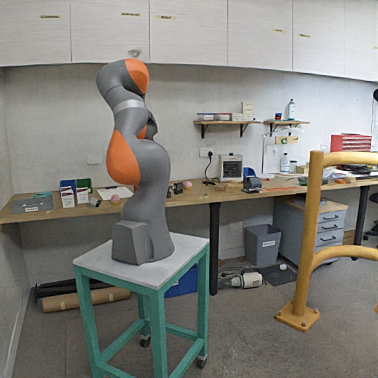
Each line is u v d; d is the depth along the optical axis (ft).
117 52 6.078
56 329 5.918
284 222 8.545
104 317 6.389
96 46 5.922
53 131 6.870
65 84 6.716
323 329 5.805
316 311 6.153
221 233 8.869
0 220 5.200
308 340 5.531
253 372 4.849
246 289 7.443
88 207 5.835
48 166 7.009
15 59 5.491
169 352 5.387
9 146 6.626
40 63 5.663
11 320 5.365
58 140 6.952
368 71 8.193
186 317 6.419
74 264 3.832
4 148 6.284
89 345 4.122
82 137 7.110
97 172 7.405
